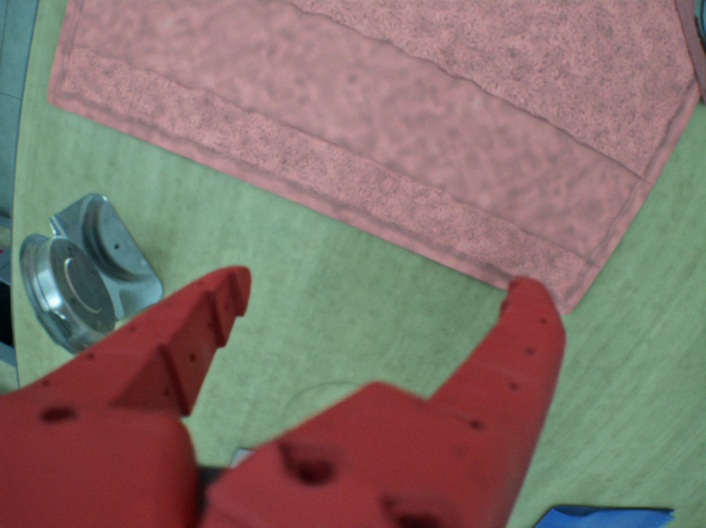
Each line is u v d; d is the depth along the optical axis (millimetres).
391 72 173
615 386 237
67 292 174
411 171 190
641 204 189
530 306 87
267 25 167
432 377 239
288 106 181
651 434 254
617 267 205
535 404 63
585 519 281
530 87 171
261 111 182
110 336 81
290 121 184
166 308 90
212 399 256
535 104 174
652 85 165
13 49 1001
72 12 164
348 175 192
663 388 237
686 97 165
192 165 196
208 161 193
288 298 223
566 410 246
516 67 168
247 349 238
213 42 170
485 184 190
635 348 225
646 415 247
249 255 214
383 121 182
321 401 251
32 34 170
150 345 78
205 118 184
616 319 218
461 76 172
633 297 212
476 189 192
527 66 168
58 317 154
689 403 242
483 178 189
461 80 172
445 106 177
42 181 202
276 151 189
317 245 210
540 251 202
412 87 175
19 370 262
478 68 170
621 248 201
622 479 274
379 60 171
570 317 219
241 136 187
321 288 219
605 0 153
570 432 254
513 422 59
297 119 183
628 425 251
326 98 179
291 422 259
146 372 73
